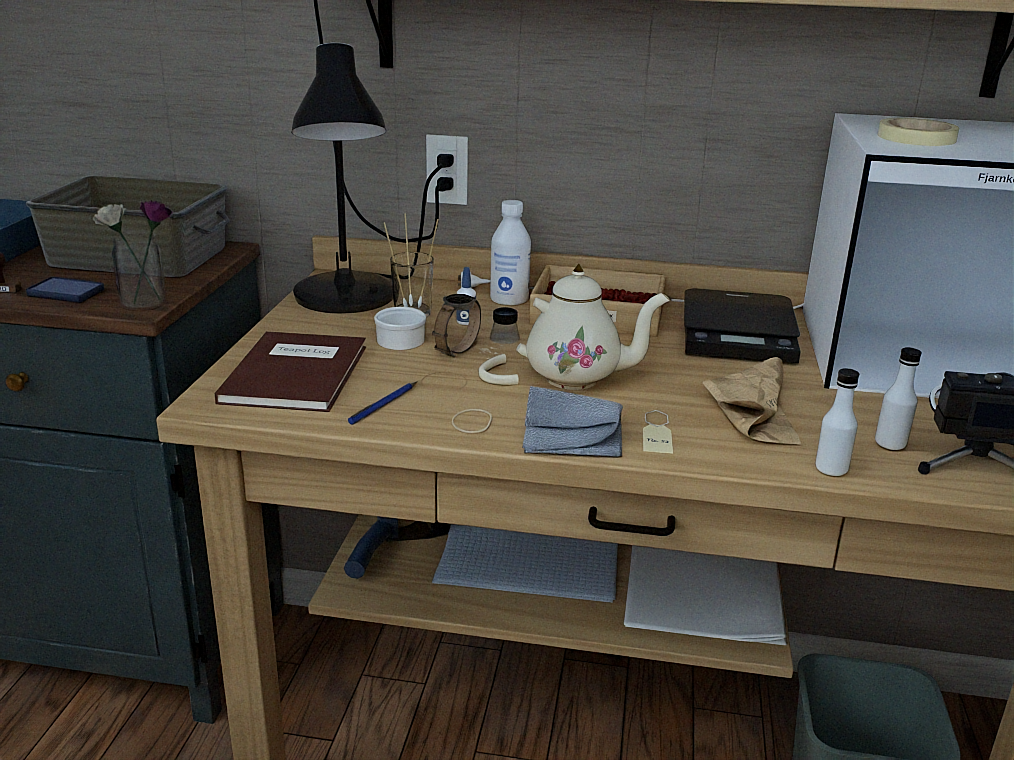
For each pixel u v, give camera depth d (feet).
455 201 5.456
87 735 5.738
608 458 3.813
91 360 4.799
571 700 6.085
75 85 5.570
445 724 5.881
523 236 5.149
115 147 5.687
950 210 4.947
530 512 4.058
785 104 4.963
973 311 5.100
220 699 5.903
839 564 3.919
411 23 5.110
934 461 3.759
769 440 3.939
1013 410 3.621
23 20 5.462
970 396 3.631
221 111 5.487
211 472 4.220
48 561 5.407
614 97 5.092
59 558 5.383
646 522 3.983
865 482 3.694
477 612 5.147
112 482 5.096
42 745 5.662
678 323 5.103
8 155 5.826
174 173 5.694
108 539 5.265
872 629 6.182
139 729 5.789
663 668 6.364
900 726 5.191
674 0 4.848
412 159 5.415
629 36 4.954
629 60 5.003
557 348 4.210
